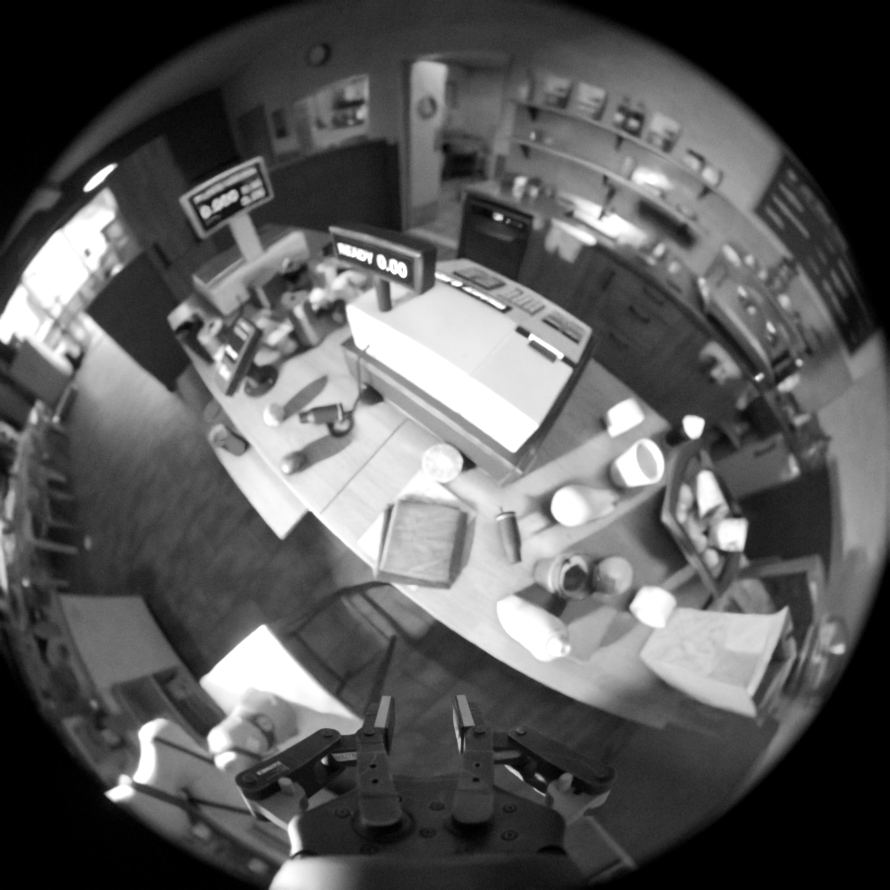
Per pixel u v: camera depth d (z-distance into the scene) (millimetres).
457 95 2016
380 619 1180
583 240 1052
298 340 620
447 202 2838
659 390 1406
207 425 766
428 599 426
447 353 355
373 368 464
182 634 1009
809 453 498
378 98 925
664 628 357
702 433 1411
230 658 439
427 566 432
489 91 1776
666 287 896
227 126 1260
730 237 540
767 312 490
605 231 1168
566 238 1111
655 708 291
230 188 353
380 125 1232
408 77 683
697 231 648
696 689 201
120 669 410
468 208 1346
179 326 464
